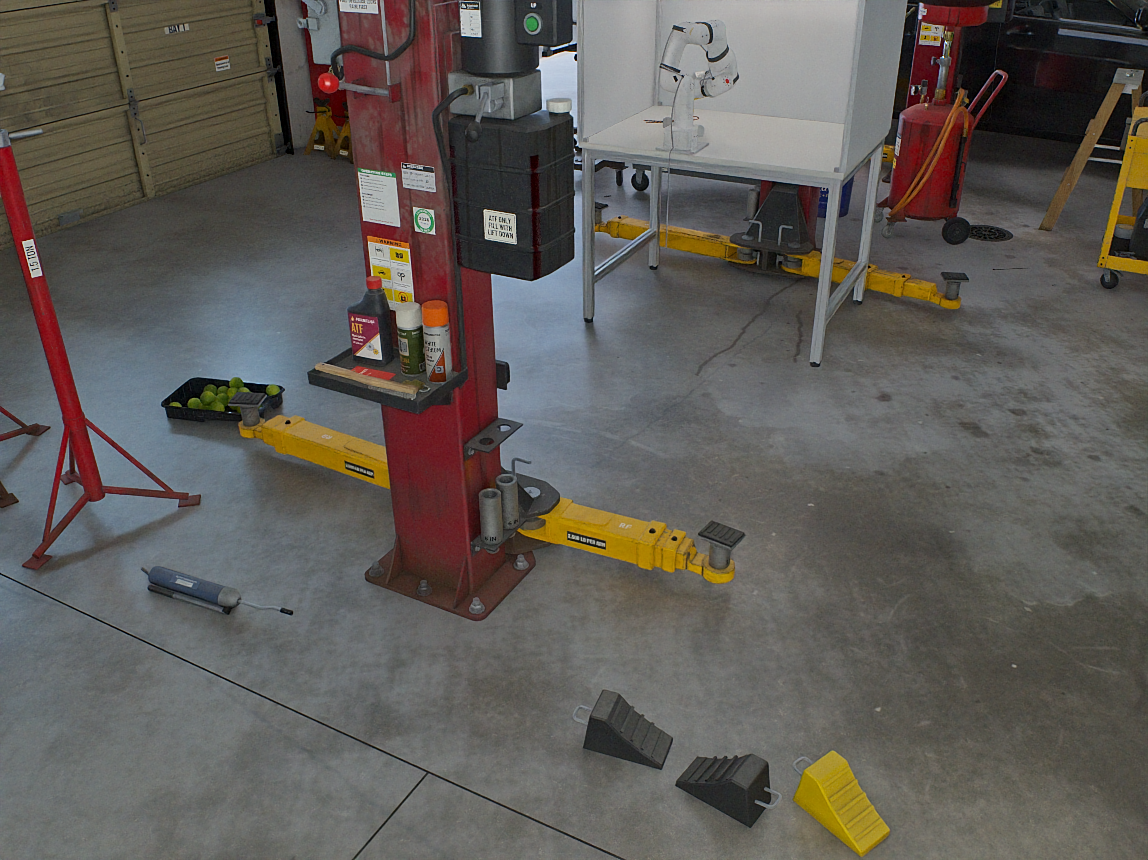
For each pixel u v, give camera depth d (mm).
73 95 5901
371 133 2407
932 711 2570
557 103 2260
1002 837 2233
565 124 2275
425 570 3019
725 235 5803
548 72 10252
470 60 2178
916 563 3111
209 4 6595
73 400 3155
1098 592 2978
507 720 2557
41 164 5820
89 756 2453
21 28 5526
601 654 2768
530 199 2252
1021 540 3210
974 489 3471
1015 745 2467
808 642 2803
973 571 3073
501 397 4084
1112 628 2838
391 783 2383
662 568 3015
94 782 2383
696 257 5488
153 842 2235
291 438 3569
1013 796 2331
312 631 2855
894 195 5715
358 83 2336
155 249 5675
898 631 2839
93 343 4572
